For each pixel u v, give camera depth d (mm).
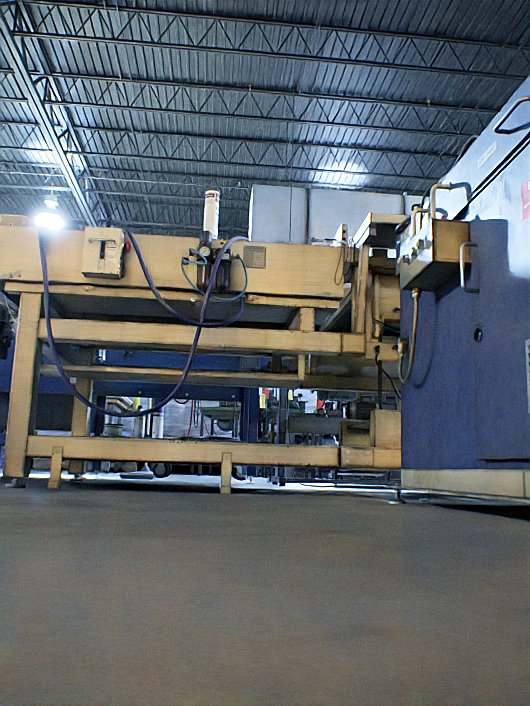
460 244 1532
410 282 1698
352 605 429
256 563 608
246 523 1053
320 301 2350
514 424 1233
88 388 3230
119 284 2259
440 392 1698
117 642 321
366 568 597
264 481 4858
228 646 320
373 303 2464
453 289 1640
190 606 410
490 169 1396
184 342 2274
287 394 4064
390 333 3276
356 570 583
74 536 782
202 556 644
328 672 284
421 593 480
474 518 1347
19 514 1078
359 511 1473
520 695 260
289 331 2319
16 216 2349
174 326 2281
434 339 1764
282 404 3705
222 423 7166
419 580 538
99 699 242
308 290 2322
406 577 552
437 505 1875
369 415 2701
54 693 246
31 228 2265
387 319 2448
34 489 2083
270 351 2341
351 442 3069
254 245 2333
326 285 2332
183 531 888
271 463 2228
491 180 1412
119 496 1815
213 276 2187
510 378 1259
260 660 298
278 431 3670
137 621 366
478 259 1442
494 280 1353
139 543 734
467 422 1509
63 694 245
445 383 1664
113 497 1748
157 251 2294
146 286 2268
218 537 826
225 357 3960
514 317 1255
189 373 2334
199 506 1472
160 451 2198
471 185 1499
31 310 2242
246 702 244
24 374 2201
